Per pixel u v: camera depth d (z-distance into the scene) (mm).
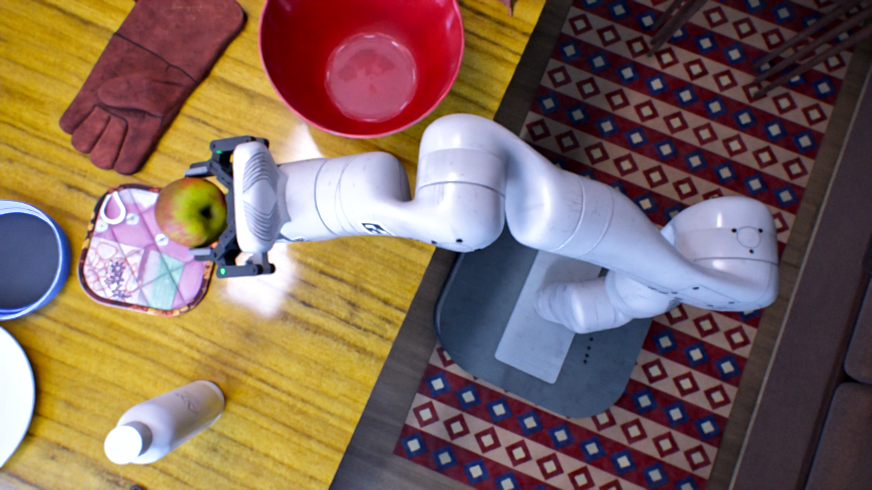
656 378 1527
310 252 847
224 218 569
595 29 1634
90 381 819
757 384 1536
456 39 756
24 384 797
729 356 1538
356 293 841
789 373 1405
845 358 1240
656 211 1578
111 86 820
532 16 896
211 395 776
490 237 385
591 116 1605
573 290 928
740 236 504
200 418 723
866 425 1138
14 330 825
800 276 1510
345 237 850
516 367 1219
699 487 1498
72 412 814
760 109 1617
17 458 806
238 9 861
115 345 826
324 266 845
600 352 1236
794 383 1375
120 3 884
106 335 827
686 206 1582
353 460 1492
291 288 840
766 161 1601
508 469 1493
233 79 874
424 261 849
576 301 914
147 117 837
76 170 853
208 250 542
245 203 424
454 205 370
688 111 1613
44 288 830
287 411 820
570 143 1595
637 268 467
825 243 1467
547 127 1599
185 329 830
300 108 763
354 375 828
